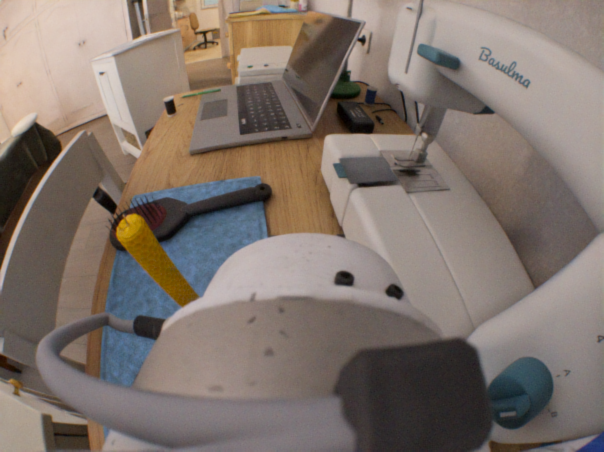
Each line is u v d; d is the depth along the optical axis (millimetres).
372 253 83
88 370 167
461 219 225
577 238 166
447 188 251
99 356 181
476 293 173
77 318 823
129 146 1489
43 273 165
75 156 235
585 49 74
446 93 162
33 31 777
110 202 790
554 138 67
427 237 208
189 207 291
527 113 79
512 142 258
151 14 1427
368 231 215
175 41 1016
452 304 168
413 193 243
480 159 334
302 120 447
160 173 360
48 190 185
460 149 379
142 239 123
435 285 178
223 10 2784
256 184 341
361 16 581
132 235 117
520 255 272
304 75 455
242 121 437
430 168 274
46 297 161
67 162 219
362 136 305
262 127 425
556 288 70
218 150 398
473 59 101
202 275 252
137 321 72
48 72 1346
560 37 102
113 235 257
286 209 320
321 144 417
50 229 188
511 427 61
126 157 1605
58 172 202
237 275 69
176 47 1049
